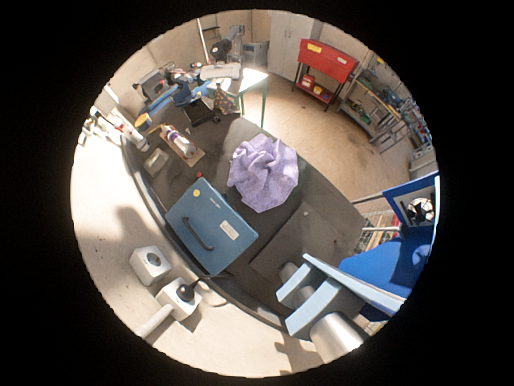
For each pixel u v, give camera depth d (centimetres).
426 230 7.9
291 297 21.5
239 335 18.7
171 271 25.2
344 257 43.1
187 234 35.0
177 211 36.6
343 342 5.1
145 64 74.6
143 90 82.5
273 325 28.4
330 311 11.5
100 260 8.8
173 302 14.3
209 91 70.6
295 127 159.3
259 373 7.5
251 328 23.6
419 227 9.6
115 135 42.8
